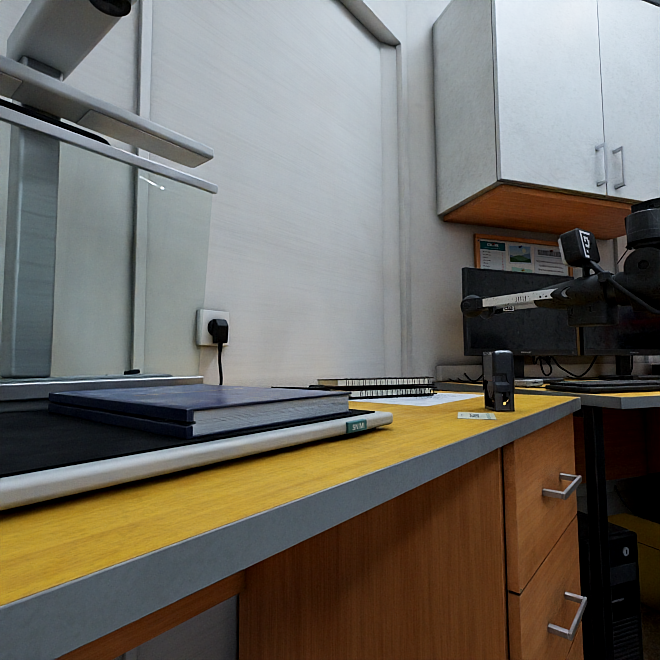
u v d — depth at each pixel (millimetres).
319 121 1360
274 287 1175
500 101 1381
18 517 233
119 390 553
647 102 1610
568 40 1498
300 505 262
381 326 1580
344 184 1447
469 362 1705
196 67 1016
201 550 208
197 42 1022
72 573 171
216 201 1041
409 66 1707
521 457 651
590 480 1012
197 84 1016
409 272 1639
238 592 955
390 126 1661
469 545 653
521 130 1401
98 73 841
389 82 1672
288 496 266
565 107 1472
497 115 1383
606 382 1108
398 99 1673
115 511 242
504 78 1393
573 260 598
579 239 593
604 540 992
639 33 1622
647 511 1905
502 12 1409
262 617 929
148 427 375
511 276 1525
